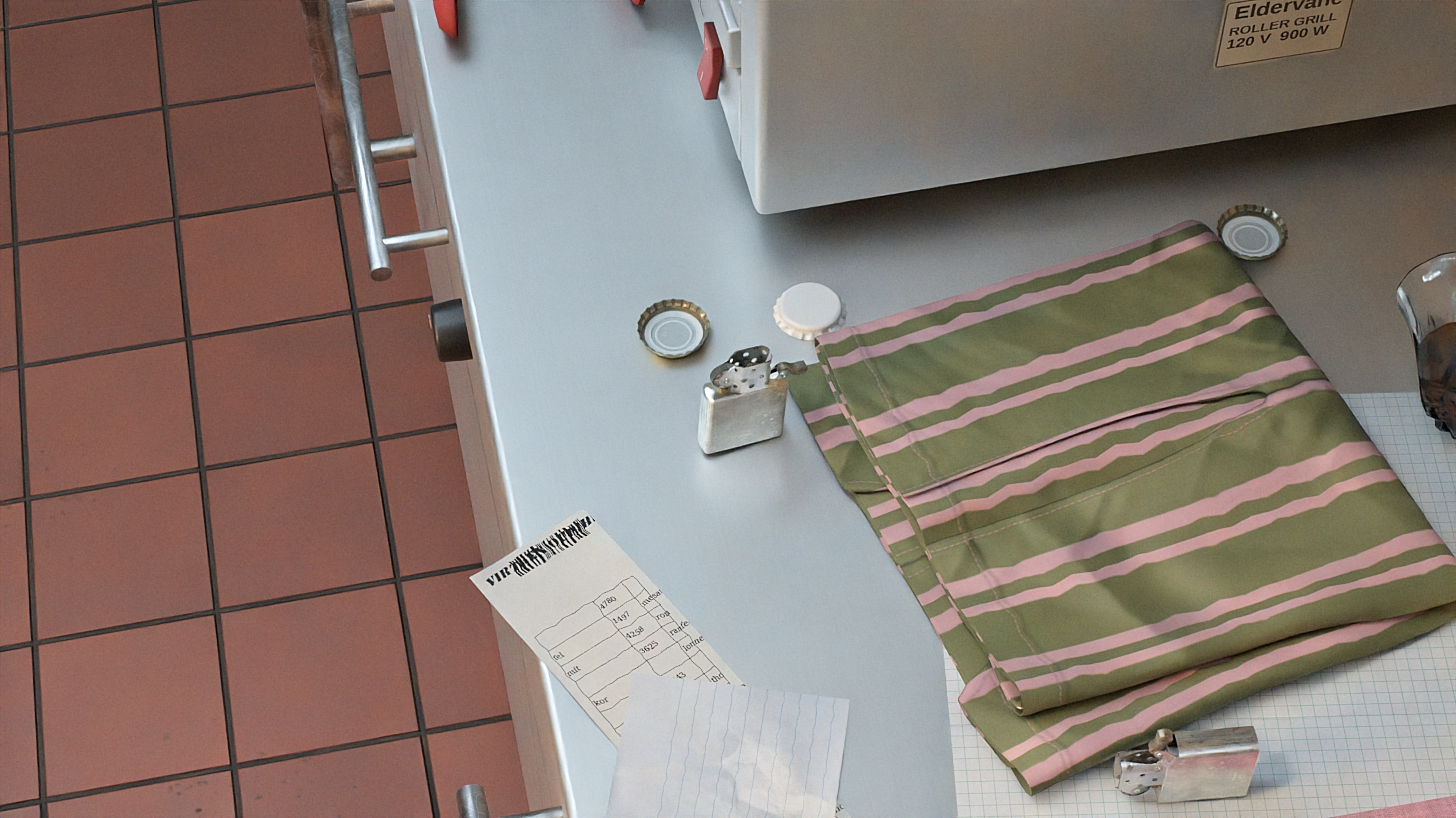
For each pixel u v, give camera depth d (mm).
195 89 2457
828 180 1077
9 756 1986
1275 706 953
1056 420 1024
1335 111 1109
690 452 1035
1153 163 1133
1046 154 1093
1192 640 950
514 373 1063
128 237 2335
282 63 2477
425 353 2240
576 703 960
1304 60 1079
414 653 2041
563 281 1095
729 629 980
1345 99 1104
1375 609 963
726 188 1128
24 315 2277
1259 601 967
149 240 2332
